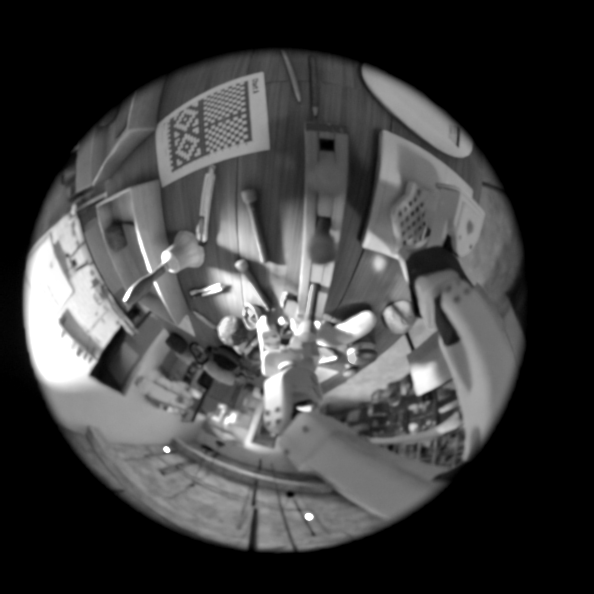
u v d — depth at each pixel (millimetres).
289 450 60
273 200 162
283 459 4117
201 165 137
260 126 92
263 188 154
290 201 158
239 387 2681
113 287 463
